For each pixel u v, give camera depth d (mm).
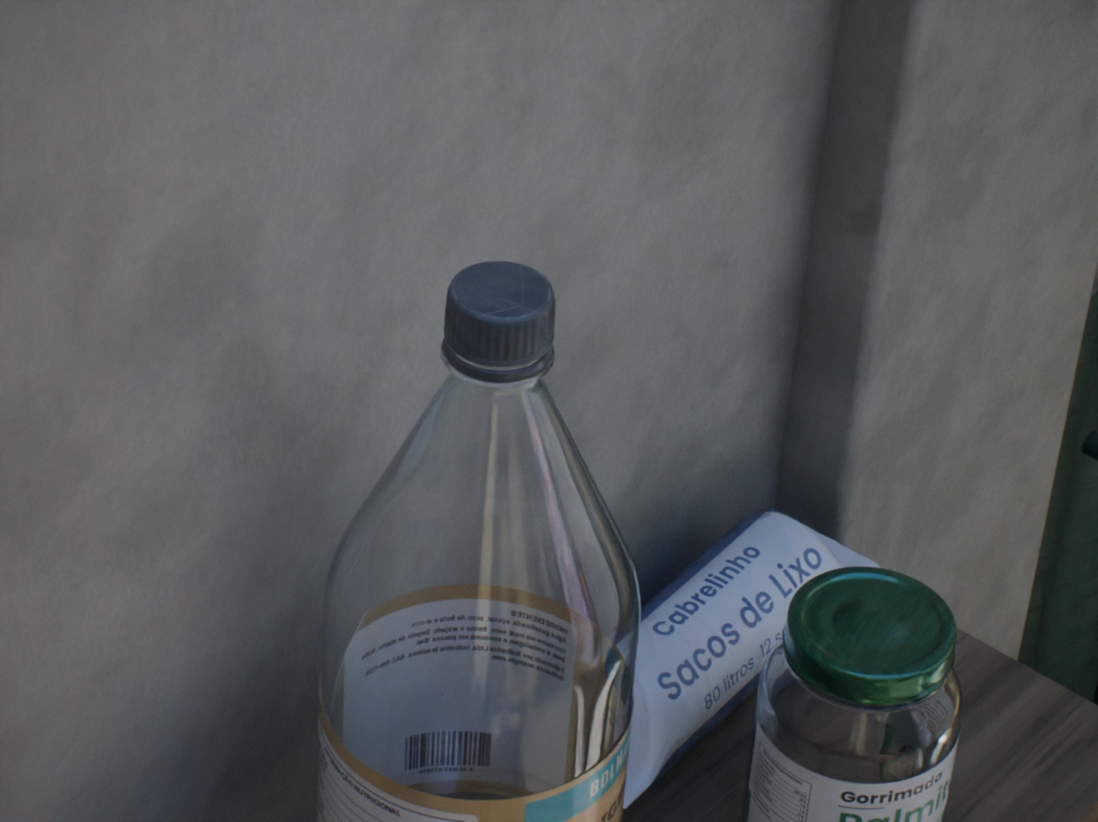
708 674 1255
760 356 1329
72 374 965
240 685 1119
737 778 1277
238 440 1051
